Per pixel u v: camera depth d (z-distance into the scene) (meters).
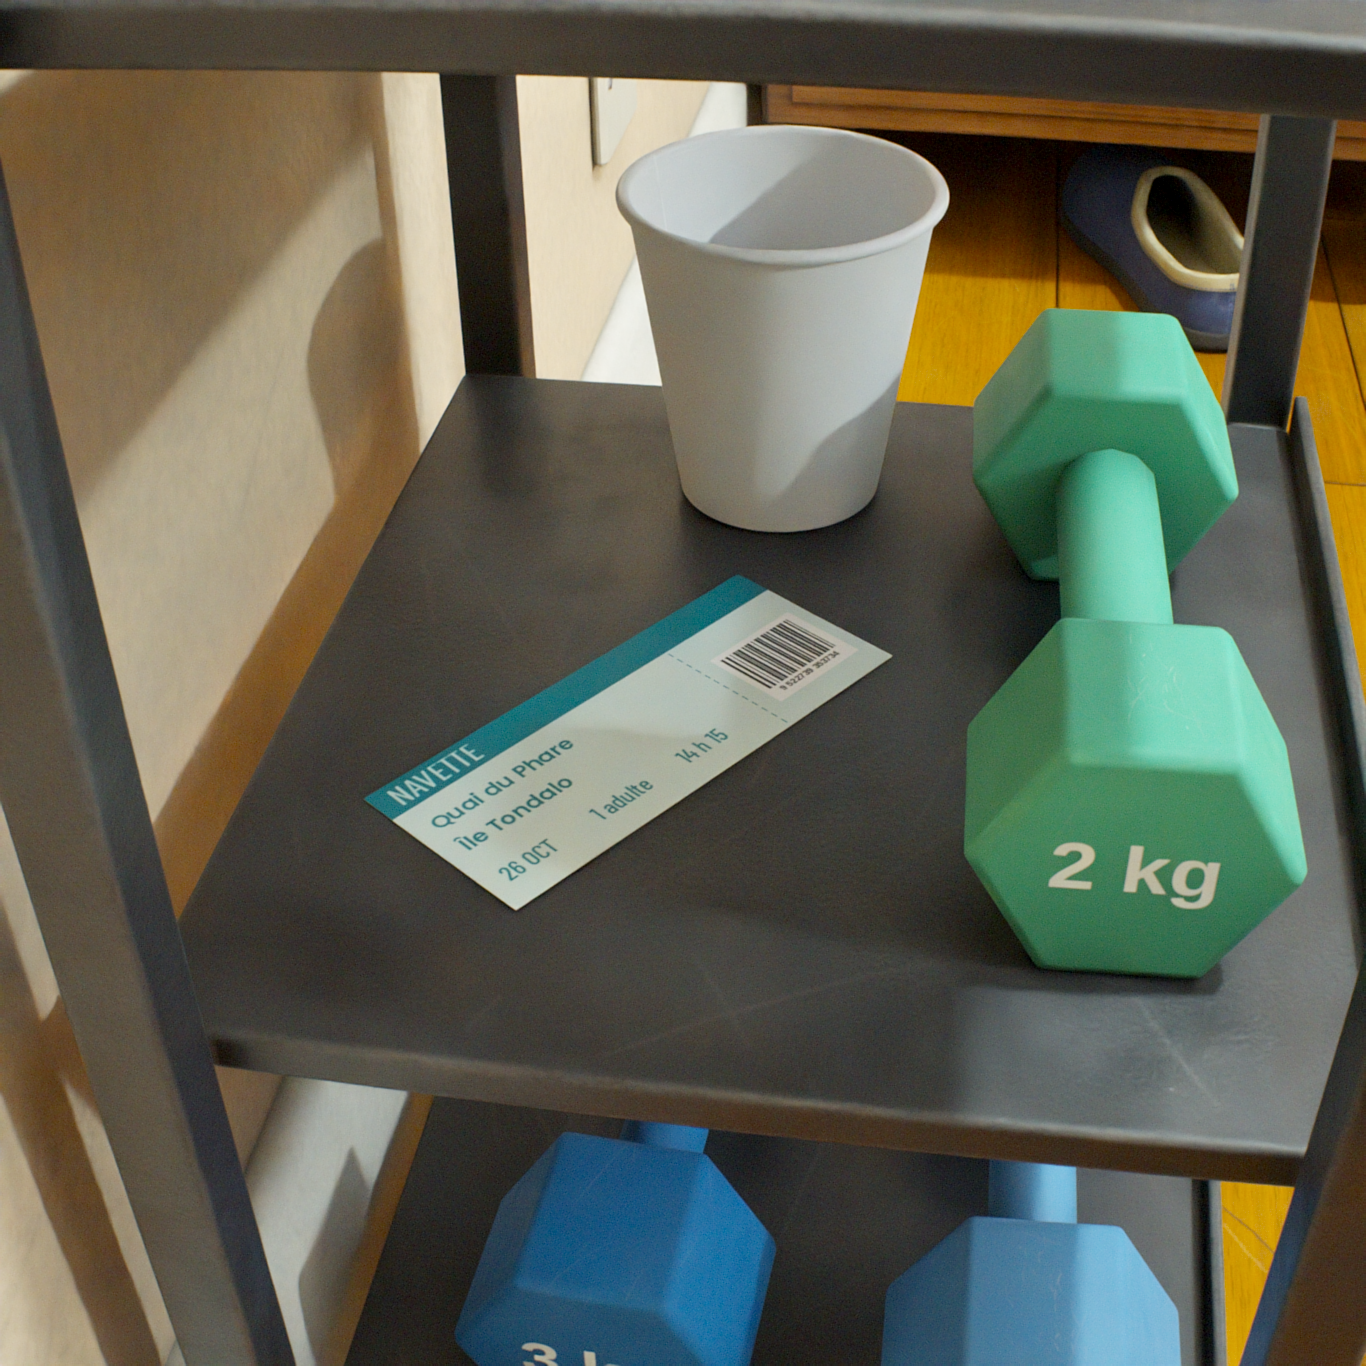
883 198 0.548
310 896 0.438
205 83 0.467
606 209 0.966
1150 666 0.397
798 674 0.500
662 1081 0.393
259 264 0.516
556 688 0.497
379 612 0.527
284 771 0.474
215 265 0.486
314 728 0.487
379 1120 0.642
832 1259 0.616
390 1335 0.595
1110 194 1.393
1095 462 0.498
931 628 0.515
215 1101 0.411
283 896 0.438
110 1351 0.471
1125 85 0.254
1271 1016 0.402
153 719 0.474
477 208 0.599
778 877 0.440
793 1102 0.388
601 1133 0.660
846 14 0.255
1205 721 0.382
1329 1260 0.360
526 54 0.265
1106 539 0.469
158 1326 0.502
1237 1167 0.378
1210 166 1.574
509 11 0.262
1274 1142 0.375
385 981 0.416
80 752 0.335
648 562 0.543
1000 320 1.352
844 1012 0.407
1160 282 1.318
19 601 0.315
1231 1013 0.403
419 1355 0.589
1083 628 0.408
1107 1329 0.505
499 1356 0.548
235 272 0.500
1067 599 0.463
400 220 0.635
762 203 0.563
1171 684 0.392
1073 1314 0.510
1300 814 0.453
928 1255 0.547
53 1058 0.431
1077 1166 0.385
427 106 0.652
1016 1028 0.402
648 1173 0.552
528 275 0.629
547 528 0.558
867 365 0.520
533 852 0.448
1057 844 0.390
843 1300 0.603
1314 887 0.433
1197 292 1.285
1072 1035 0.400
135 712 0.463
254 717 0.543
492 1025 0.406
